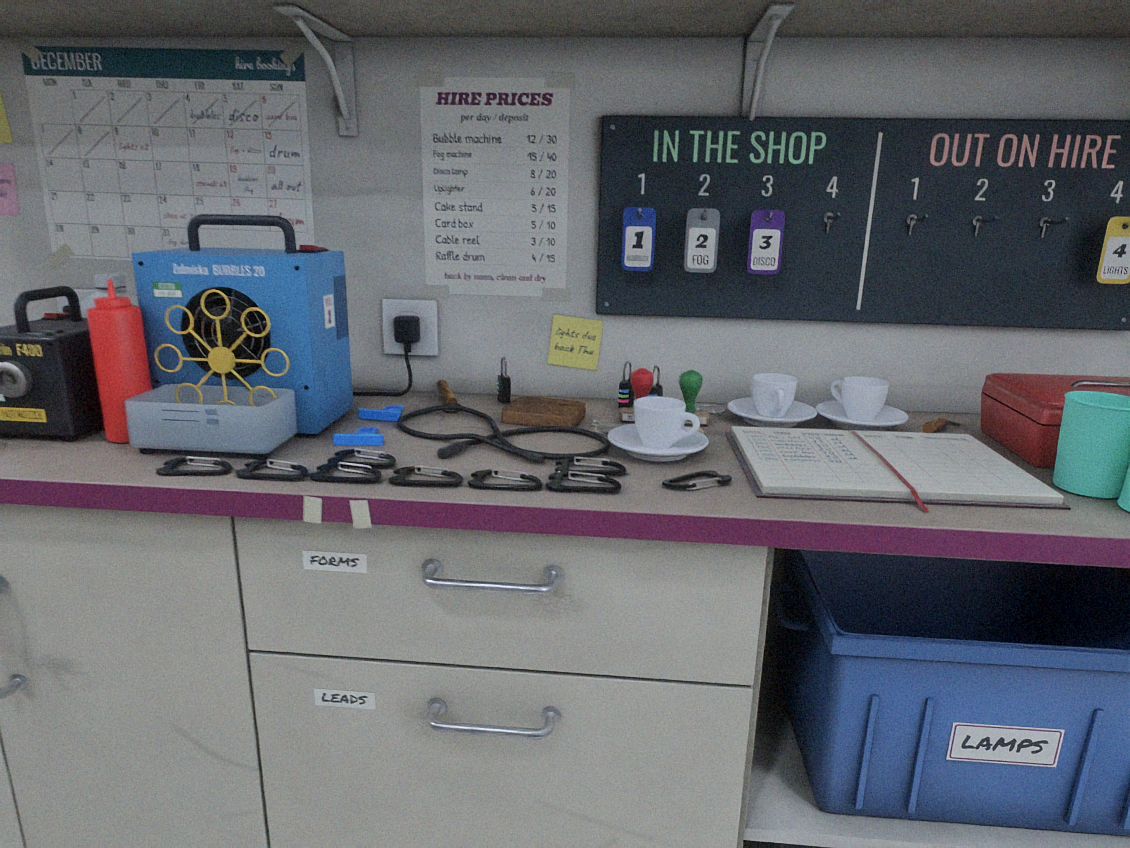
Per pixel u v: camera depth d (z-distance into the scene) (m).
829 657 0.881
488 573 0.806
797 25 0.941
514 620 0.819
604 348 1.150
